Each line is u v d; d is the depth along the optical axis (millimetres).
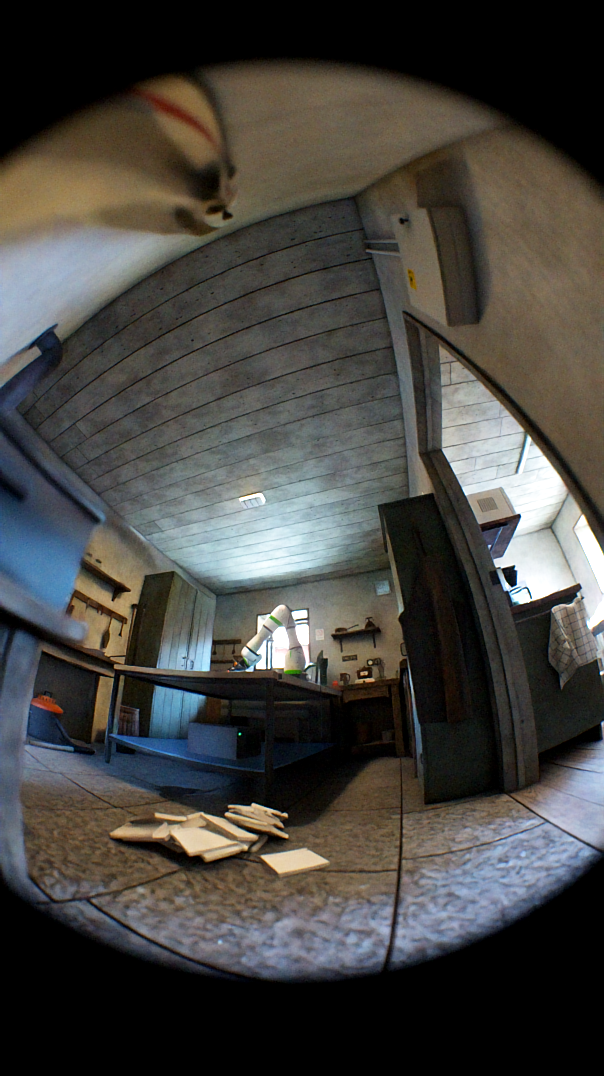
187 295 1382
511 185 160
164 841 485
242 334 1620
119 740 1384
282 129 157
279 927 163
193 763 1199
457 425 2116
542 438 480
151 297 1358
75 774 865
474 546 1341
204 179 269
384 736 2401
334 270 1284
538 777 579
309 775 1748
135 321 1470
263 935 135
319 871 400
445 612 1241
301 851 521
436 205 412
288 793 1259
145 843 454
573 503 2585
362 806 940
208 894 263
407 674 1732
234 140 166
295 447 2367
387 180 520
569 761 573
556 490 2642
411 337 1239
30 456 280
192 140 132
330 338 1642
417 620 1371
